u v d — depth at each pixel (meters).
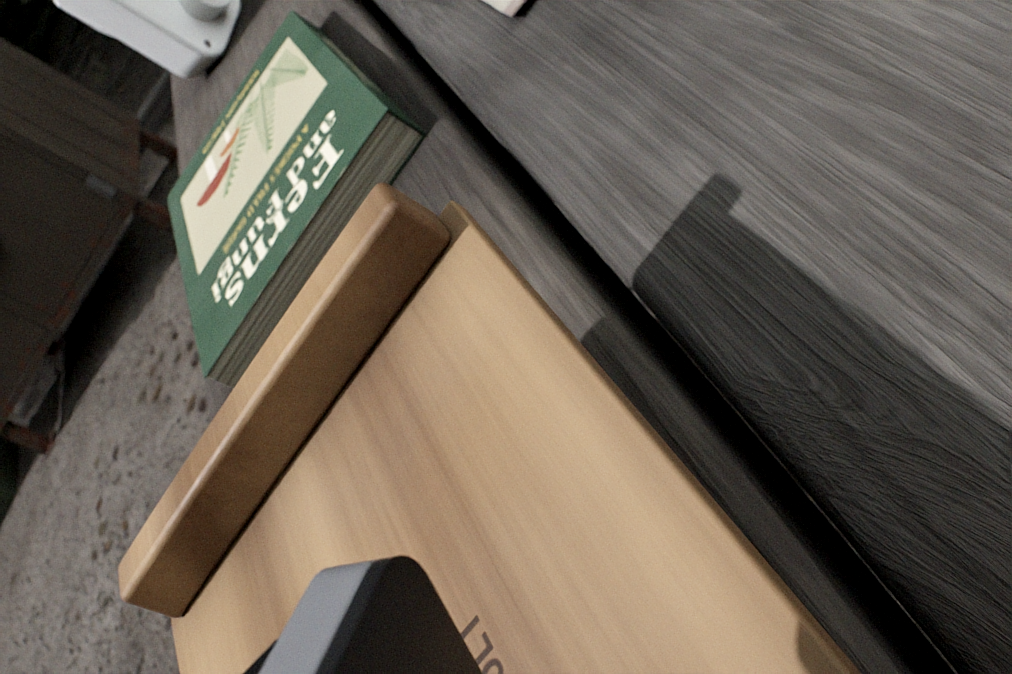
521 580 0.131
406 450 0.164
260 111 0.413
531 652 0.123
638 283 0.213
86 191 2.897
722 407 0.213
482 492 0.145
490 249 0.172
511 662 0.125
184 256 0.405
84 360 3.445
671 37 0.243
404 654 0.070
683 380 0.208
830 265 0.175
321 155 0.335
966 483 0.138
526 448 0.142
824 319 0.171
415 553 0.150
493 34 0.317
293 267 0.324
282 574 0.177
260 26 0.551
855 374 0.162
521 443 0.143
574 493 0.130
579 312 0.223
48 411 3.573
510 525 0.137
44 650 2.574
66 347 3.757
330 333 0.180
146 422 2.640
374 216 0.175
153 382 2.725
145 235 3.506
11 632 2.886
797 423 0.166
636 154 0.232
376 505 0.163
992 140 0.159
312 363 0.182
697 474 0.178
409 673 0.070
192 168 0.457
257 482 0.190
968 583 0.131
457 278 0.175
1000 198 0.154
